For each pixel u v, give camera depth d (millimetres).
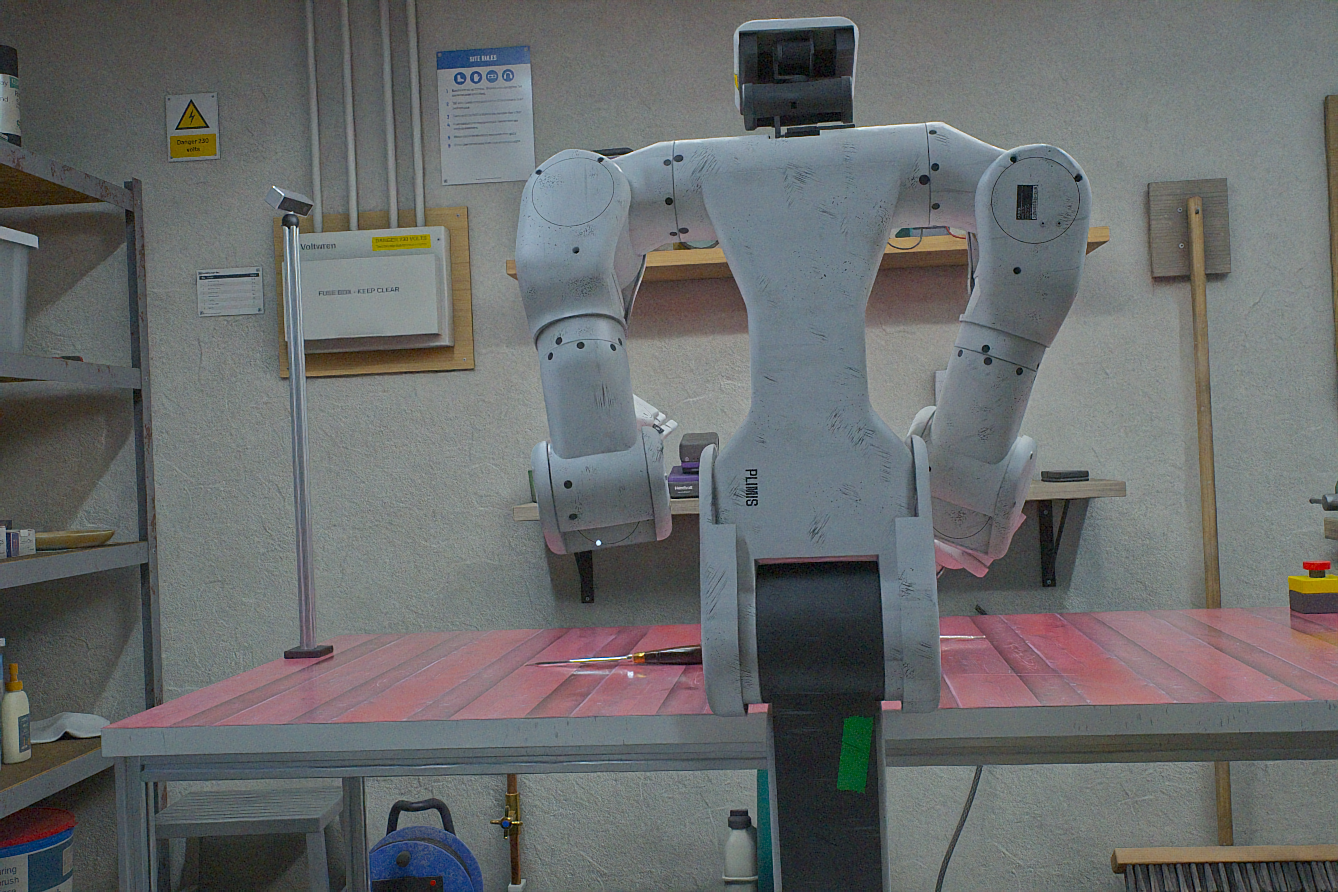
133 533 3137
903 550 1278
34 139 3159
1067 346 2977
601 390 1303
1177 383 2958
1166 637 2003
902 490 1299
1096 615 2277
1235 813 2945
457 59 3079
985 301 1336
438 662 2073
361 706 1724
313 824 2774
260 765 1652
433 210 3073
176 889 3126
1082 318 2974
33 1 3160
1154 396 2962
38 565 2592
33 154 2641
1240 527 2947
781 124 1408
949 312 2996
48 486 3153
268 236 3116
